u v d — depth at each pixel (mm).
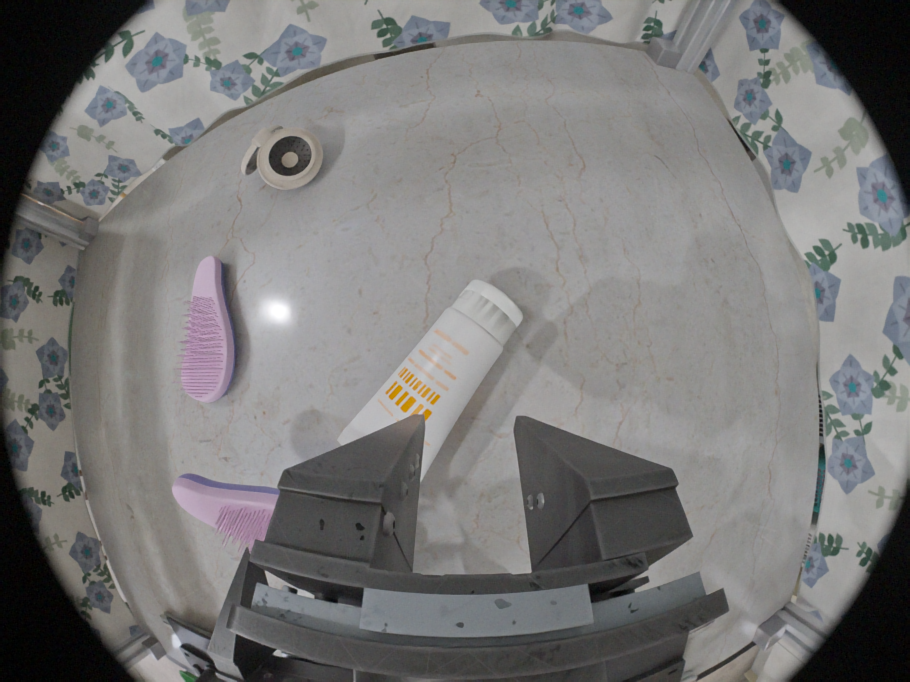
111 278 292
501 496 236
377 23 246
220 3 127
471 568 229
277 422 251
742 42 166
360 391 250
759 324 236
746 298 240
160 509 247
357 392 250
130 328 277
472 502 236
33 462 149
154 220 294
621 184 259
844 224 149
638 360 241
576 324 247
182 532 243
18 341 154
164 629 222
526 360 246
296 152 253
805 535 197
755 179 254
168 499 248
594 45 286
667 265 248
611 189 259
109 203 308
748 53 169
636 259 250
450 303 254
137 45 104
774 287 239
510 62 285
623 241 253
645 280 248
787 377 227
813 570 166
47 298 228
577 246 254
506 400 244
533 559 98
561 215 258
